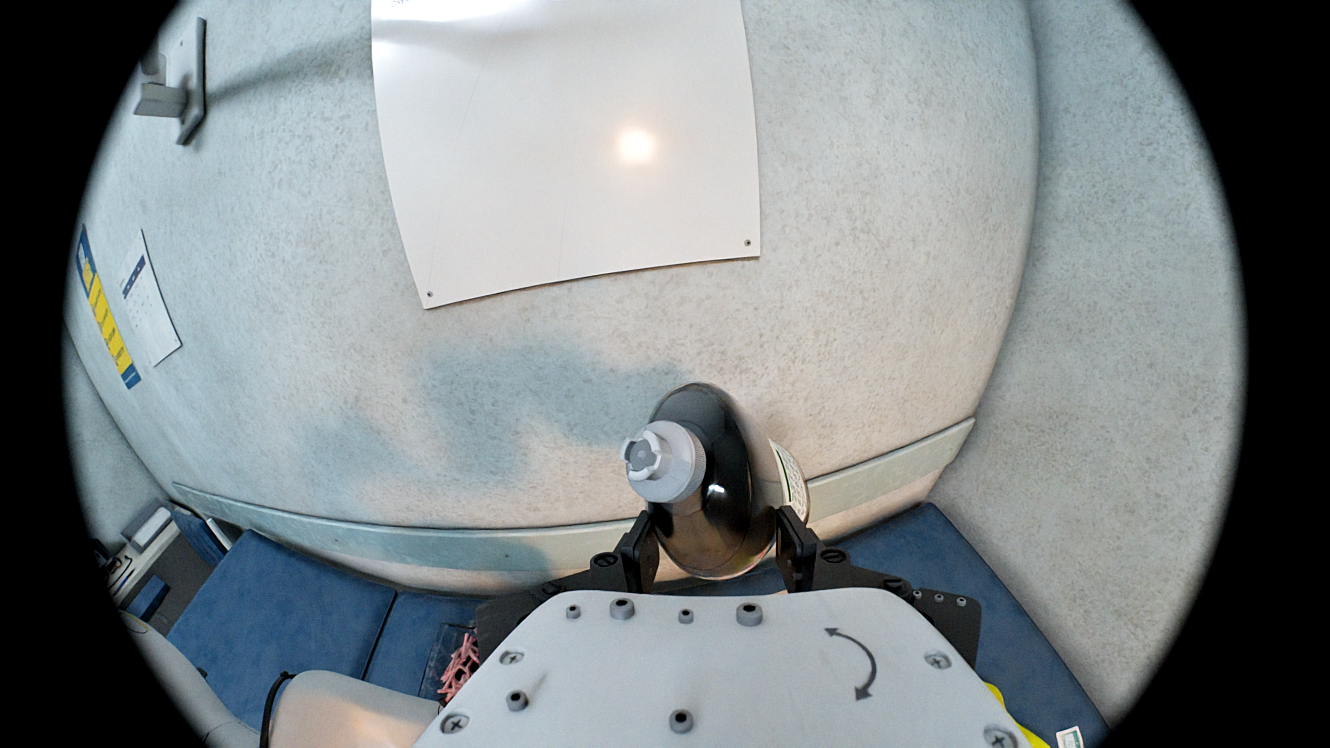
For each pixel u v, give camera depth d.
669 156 0.184
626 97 0.162
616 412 0.280
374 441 0.265
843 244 0.229
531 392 0.259
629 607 0.054
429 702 0.104
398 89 0.129
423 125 0.147
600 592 0.065
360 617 0.313
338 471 0.281
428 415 0.258
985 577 0.278
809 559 0.083
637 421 0.288
